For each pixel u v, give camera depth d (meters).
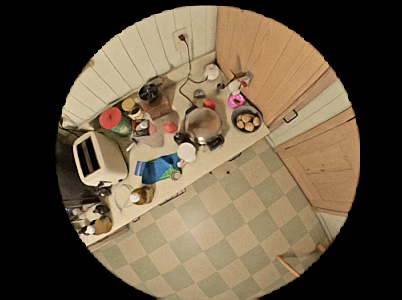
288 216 1.554
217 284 1.390
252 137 0.783
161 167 0.738
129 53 0.531
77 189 0.569
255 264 1.441
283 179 1.642
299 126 1.138
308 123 1.032
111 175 0.595
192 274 1.414
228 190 1.610
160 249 1.466
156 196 0.713
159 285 1.371
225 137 0.781
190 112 0.719
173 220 1.536
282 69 0.483
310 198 1.530
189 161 0.694
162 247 1.472
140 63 0.611
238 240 1.499
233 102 0.788
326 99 0.781
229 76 0.837
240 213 1.560
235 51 0.646
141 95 0.651
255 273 1.418
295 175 1.588
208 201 1.583
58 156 0.528
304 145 1.203
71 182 0.552
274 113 0.677
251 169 1.663
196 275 1.412
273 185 1.627
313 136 1.053
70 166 0.594
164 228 1.516
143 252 1.454
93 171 0.545
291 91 0.509
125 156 0.753
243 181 1.633
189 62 0.726
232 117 0.745
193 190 1.606
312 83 0.414
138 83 0.711
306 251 1.462
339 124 0.784
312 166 1.248
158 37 0.540
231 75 0.812
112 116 0.640
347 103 0.647
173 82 0.834
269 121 0.751
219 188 1.614
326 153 1.017
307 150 1.200
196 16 0.527
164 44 0.590
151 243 1.478
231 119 0.739
